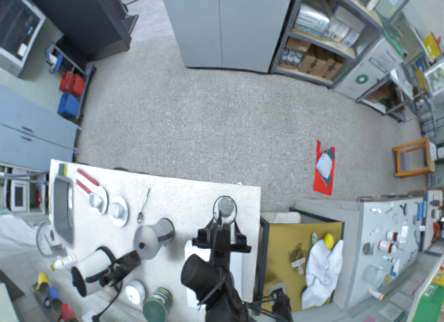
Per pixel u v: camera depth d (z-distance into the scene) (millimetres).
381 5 541
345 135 1528
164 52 1631
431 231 509
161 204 570
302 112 1549
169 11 878
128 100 1570
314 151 1506
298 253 645
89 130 1540
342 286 608
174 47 1636
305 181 1476
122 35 1406
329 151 1469
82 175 569
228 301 239
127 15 1673
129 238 554
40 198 798
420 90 694
